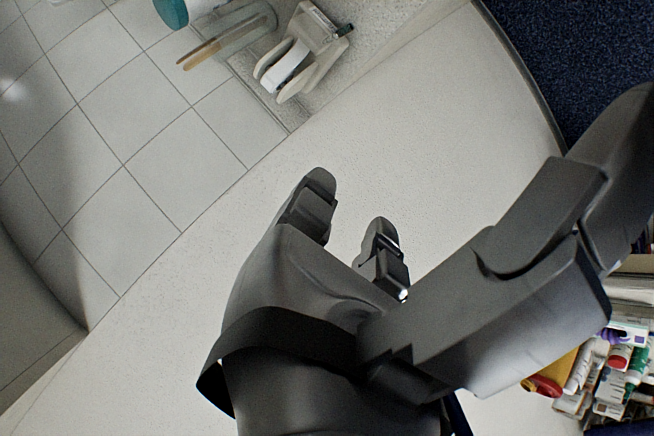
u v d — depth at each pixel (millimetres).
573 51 668
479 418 665
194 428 402
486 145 713
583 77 698
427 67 652
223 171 454
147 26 410
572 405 642
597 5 496
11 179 310
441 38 688
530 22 718
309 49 324
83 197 365
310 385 53
